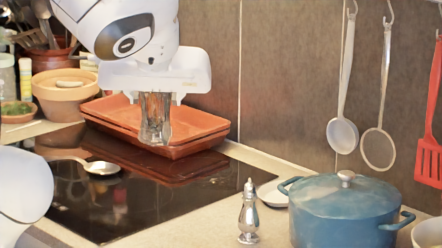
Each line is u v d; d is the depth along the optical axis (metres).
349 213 1.917
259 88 2.434
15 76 2.916
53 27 2.984
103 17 1.625
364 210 1.925
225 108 2.535
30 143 2.510
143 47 1.677
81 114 2.594
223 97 2.531
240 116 2.503
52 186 1.426
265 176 2.337
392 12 2.060
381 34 2.137
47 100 2.628
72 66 2.790
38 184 1.393
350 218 1.906
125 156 2.439
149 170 2.362
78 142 2.520
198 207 2.181
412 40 2.084
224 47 2.486
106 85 1.842
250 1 2.387
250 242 2.031
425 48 2.066
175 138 2.505
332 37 2.235
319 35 2.260
